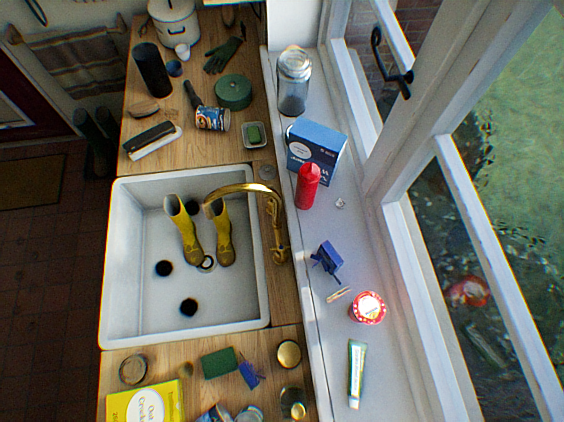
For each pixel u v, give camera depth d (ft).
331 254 2.467
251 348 3.036
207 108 3.949
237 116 4.260
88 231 6.624
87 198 6.954
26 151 7.476
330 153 2.587
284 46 3.851
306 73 2.966
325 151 2.596
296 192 2.754
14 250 6.413
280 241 3.123
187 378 2.915
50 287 6.109
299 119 2.667
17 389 5.344
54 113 6.949
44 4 4.780
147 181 3.871
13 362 5.524
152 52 4.044
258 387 2.894
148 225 4.436
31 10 4.827
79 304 5.981
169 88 4.314
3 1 4.642
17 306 5.934
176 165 3.912
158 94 4.282
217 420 2.524
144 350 3.011
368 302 2.258
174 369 2.945
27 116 6.987
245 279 4.134
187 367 2.899
